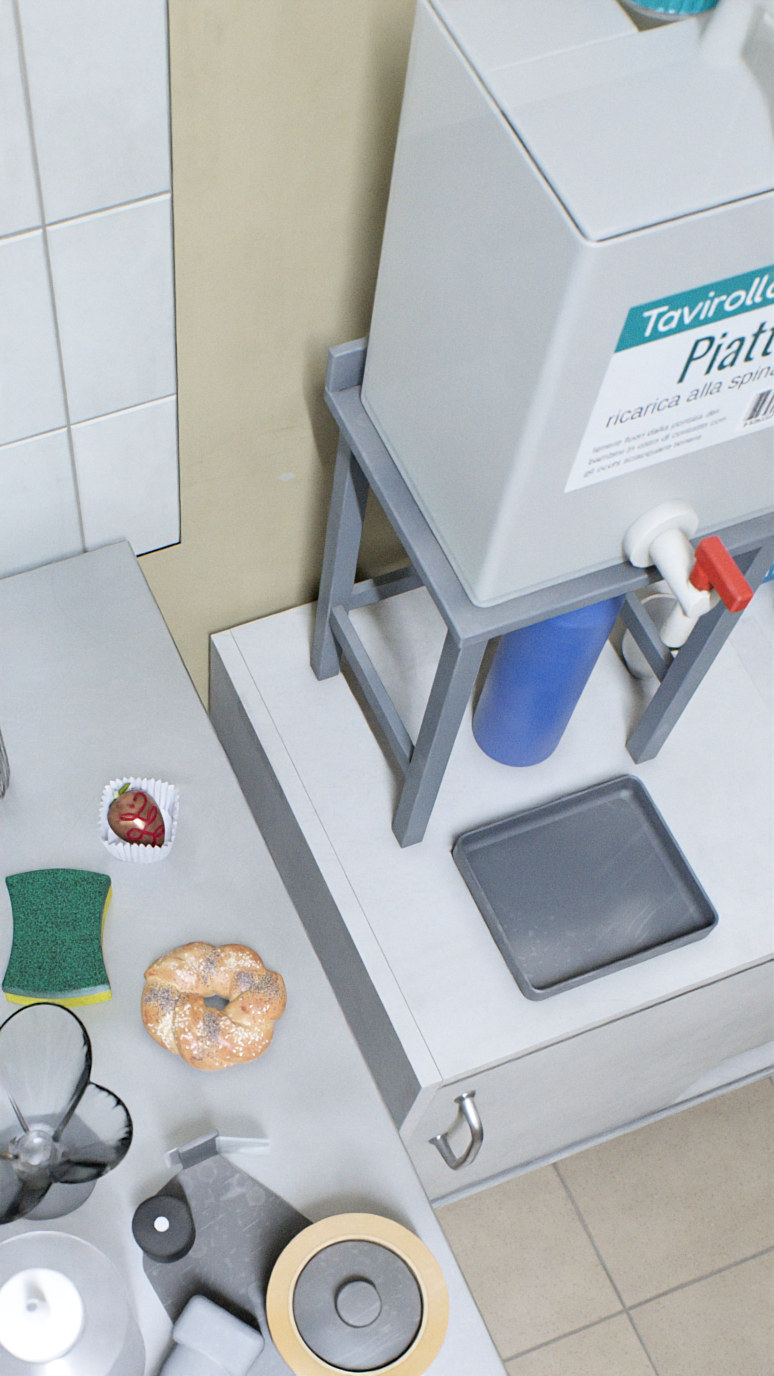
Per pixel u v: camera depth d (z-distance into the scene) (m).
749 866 1.090
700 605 0.776
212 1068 0.843
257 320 0.884
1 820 0.915
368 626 1.165
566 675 0.993
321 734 1.127
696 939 1.054
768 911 1.076
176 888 0.900
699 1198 1.751
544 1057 1.147
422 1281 0.747
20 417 0.882
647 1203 1.748
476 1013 1.043
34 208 0.751
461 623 0.808
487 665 1.153
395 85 0.767
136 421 0.924
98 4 0.665
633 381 0.666
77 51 0.682
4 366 0.840
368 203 0.834
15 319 0.812
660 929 1.065
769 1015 1.391
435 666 1.152
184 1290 0.802
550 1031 1.039
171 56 0.702
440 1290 0.746
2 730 0.940
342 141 0.787
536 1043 1.035
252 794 1.222
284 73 0.735
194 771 0.931
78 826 0.915
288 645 1.157
